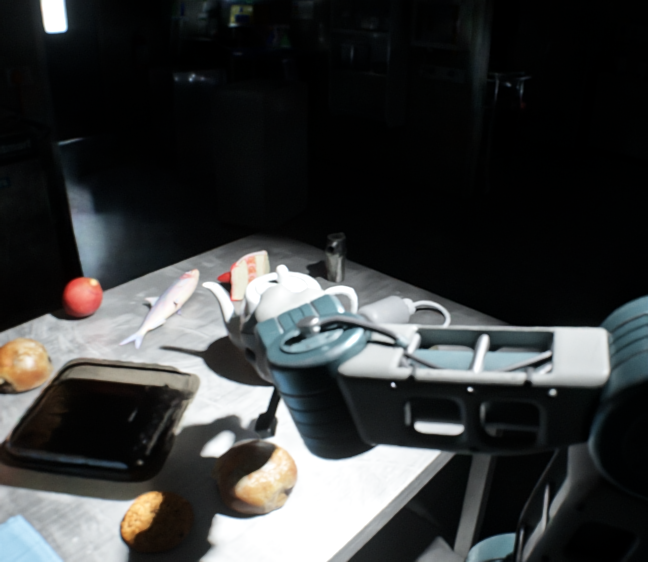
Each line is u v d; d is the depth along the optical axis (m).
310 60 4.494
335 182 4.476
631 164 5.660
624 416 0.281
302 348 0.354
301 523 0.633
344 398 0.348
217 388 0.843
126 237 3.369
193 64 4.441
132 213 3.726
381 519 0.670
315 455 0.373
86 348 0.907
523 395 0.308
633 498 0.311
